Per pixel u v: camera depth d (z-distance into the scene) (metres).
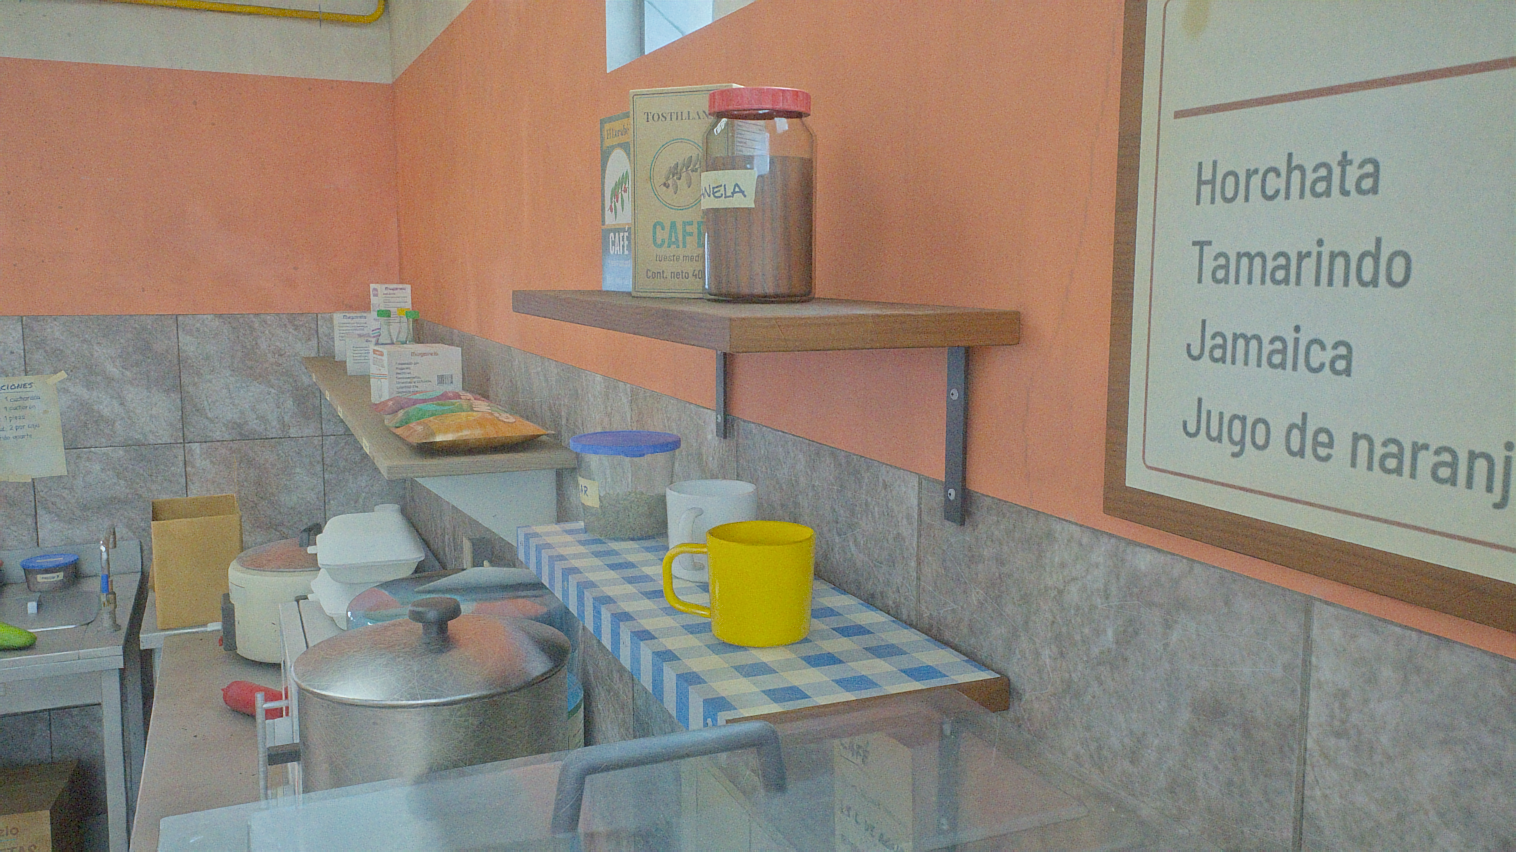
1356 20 0.518
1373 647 0.550
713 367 1.280
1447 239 0.484
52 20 3.153
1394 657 0.540
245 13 3.326
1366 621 0.552
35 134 3.166
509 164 2.136
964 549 0.852
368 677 0.974
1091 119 0.708
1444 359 0.487
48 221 3.199
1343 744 0.567
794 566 0.848
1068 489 0.743
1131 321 0.653
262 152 3.382
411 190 3.246
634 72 1.475
